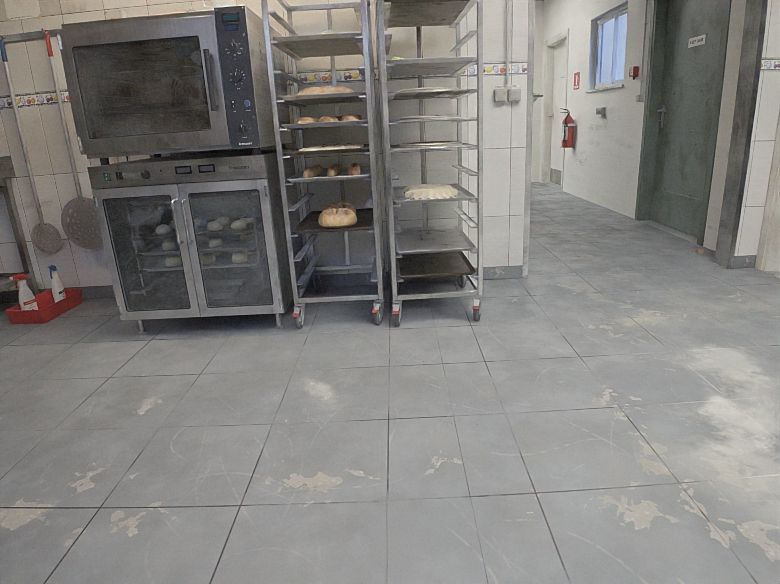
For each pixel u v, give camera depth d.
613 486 1.371
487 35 2.784
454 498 1.365
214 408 1.875
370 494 1.396
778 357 2.029
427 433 1.665
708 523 1.216
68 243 3.141
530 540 1.209
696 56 3.897
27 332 2.722
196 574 1.151
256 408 1.864
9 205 2.975
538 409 1.768
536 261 3.612
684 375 1.936
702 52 3.813
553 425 1.670
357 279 3.238
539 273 3.329
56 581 1.132
